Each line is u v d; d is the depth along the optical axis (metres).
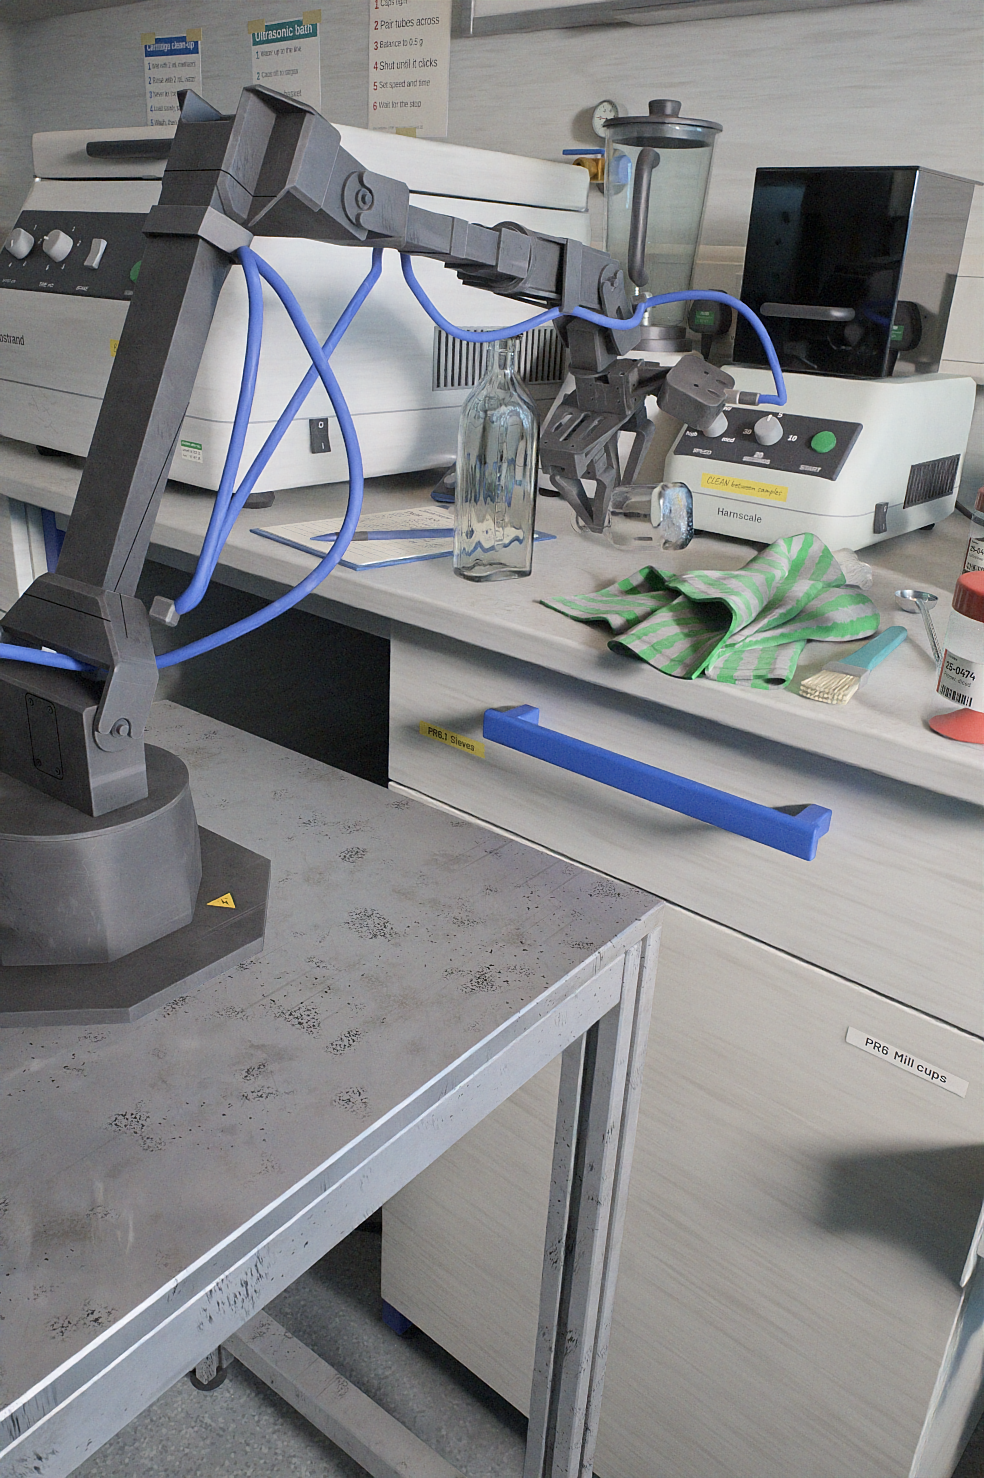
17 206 2.265
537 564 0.932
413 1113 0.512
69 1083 0.504
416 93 1.552
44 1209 0.438
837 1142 0.748
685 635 0.704
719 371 0.870
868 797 0.666
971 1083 0.673
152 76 1.895
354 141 1.005
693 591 0.759
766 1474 0.879
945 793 0.604
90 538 0.569
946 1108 0.688
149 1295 0.404
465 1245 1.061
